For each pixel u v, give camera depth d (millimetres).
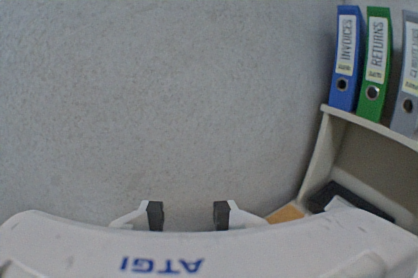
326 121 390
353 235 53
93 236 50
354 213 69
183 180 304
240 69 278
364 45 309
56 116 157
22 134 131
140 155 244
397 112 215
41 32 106
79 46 145
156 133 246
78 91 165
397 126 219
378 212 376
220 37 238
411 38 142
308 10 307
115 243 50
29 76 117
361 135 454
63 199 192
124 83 196
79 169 197
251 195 441
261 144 380
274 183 483
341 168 536
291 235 62
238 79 284
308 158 556
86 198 215
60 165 178
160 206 101
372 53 237
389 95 350
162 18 185
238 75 281
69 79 153
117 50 174
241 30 249
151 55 200
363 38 289
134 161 242
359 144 464
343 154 525
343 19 268
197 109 267
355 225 59
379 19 191
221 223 102
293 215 451
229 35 243
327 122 389
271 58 304
